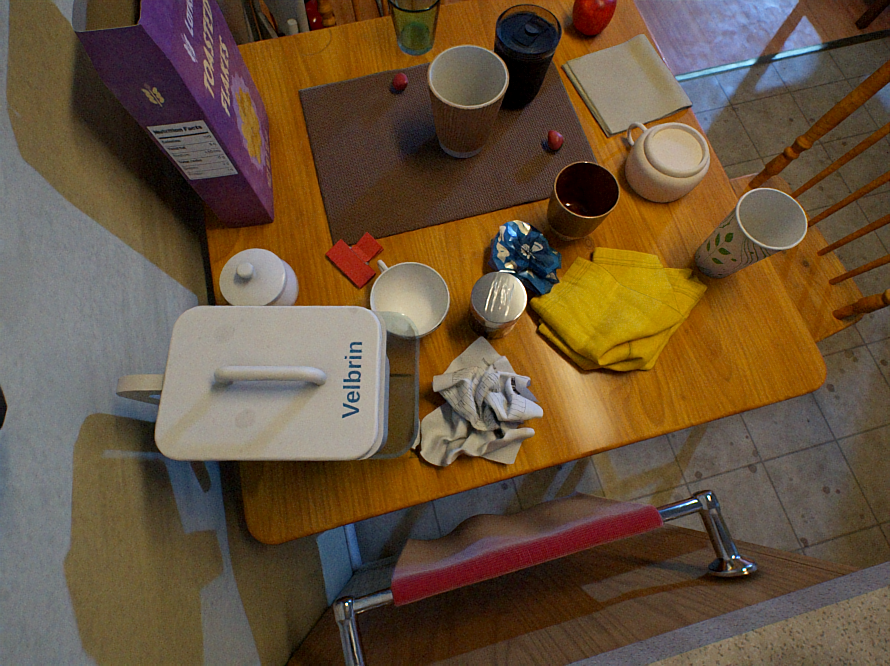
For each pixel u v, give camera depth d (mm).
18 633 256
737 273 613
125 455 384
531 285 585
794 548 1193
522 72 611
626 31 735
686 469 1249
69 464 322
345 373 321
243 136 545
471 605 609
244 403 314
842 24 1719
